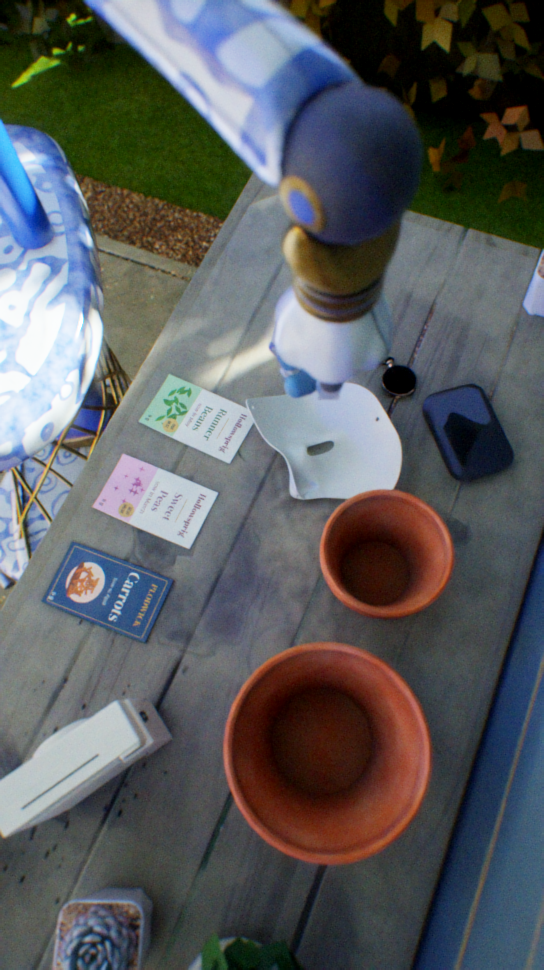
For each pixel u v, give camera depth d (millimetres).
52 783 509
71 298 746
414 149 303
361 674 549
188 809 606
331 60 306
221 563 690
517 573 675
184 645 662
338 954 561
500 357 768
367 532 665
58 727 636
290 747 615
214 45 300
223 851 593
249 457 733
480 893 496
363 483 704
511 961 400
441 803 601
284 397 737
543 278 720
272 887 581
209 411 752
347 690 610
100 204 2025
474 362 767
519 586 670
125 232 1975
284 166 311
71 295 747
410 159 301
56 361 718
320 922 570
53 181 810
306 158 297
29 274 756
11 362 714
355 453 724
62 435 1201
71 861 594
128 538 703
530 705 543
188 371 775
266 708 576
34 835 603
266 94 298
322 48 303
